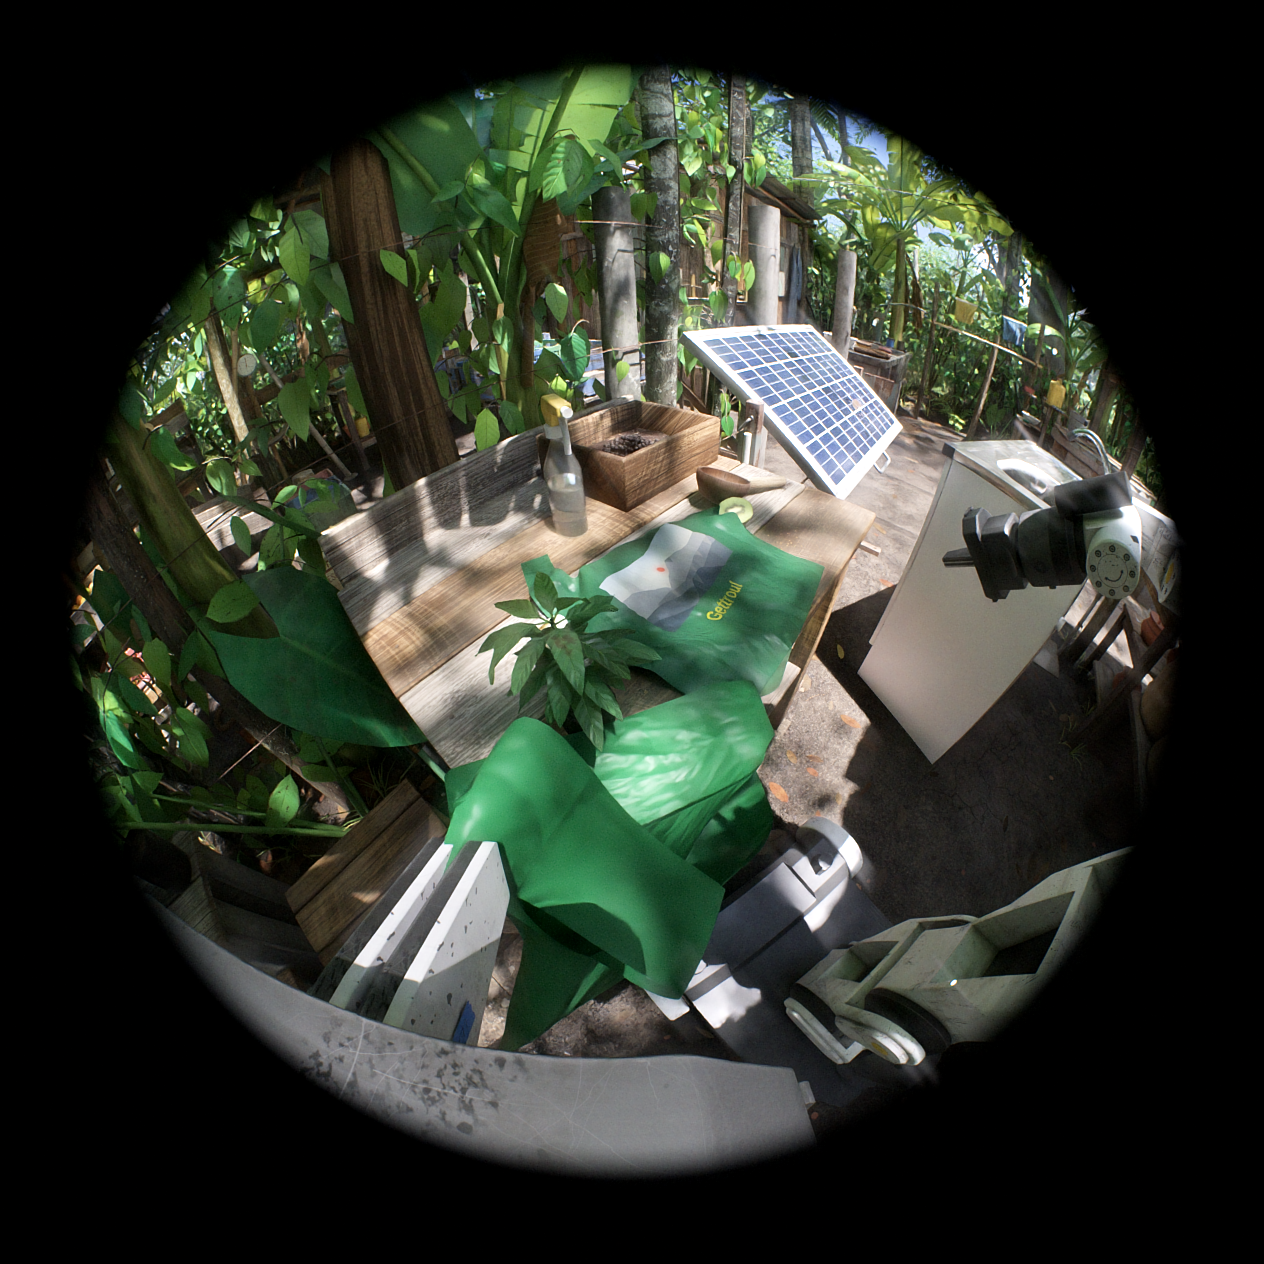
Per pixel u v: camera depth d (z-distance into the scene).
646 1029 0.655
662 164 0.739
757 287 1.392
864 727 1.198
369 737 0.539
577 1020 0.676
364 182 0.343
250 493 1.592
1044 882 0.181
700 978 0.606
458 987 0.051
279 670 0.463
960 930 0.260
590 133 0.456
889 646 1.165
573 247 3.131
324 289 0.459
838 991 0.354
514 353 0.982
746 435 0.907
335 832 0.849
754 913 0.708
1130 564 0.162
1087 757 0.892
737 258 1.208
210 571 0.609
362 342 0.591
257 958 0.423
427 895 0.066
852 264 1.845
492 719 0.424
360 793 1.090
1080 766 0.878
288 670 0.477
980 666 0.832
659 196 0.836
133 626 0.541
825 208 4.022
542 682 0.296
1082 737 0.887
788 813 1.035
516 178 0.489
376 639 0.519
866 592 1.648
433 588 0.589
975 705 0.867
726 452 2.264
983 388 2.833
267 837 0.920
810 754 1.157
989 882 0.741
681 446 0.723
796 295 3.569
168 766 0.596
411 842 0.629
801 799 1.060
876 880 0.851
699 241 1.361
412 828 0.648
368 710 0.574
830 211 4.039
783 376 1.027
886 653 1.186
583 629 0.336
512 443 0.746
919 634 1.030
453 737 0.409
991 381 3.346
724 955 0.650
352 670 0.591
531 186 0.470
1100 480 0.186
